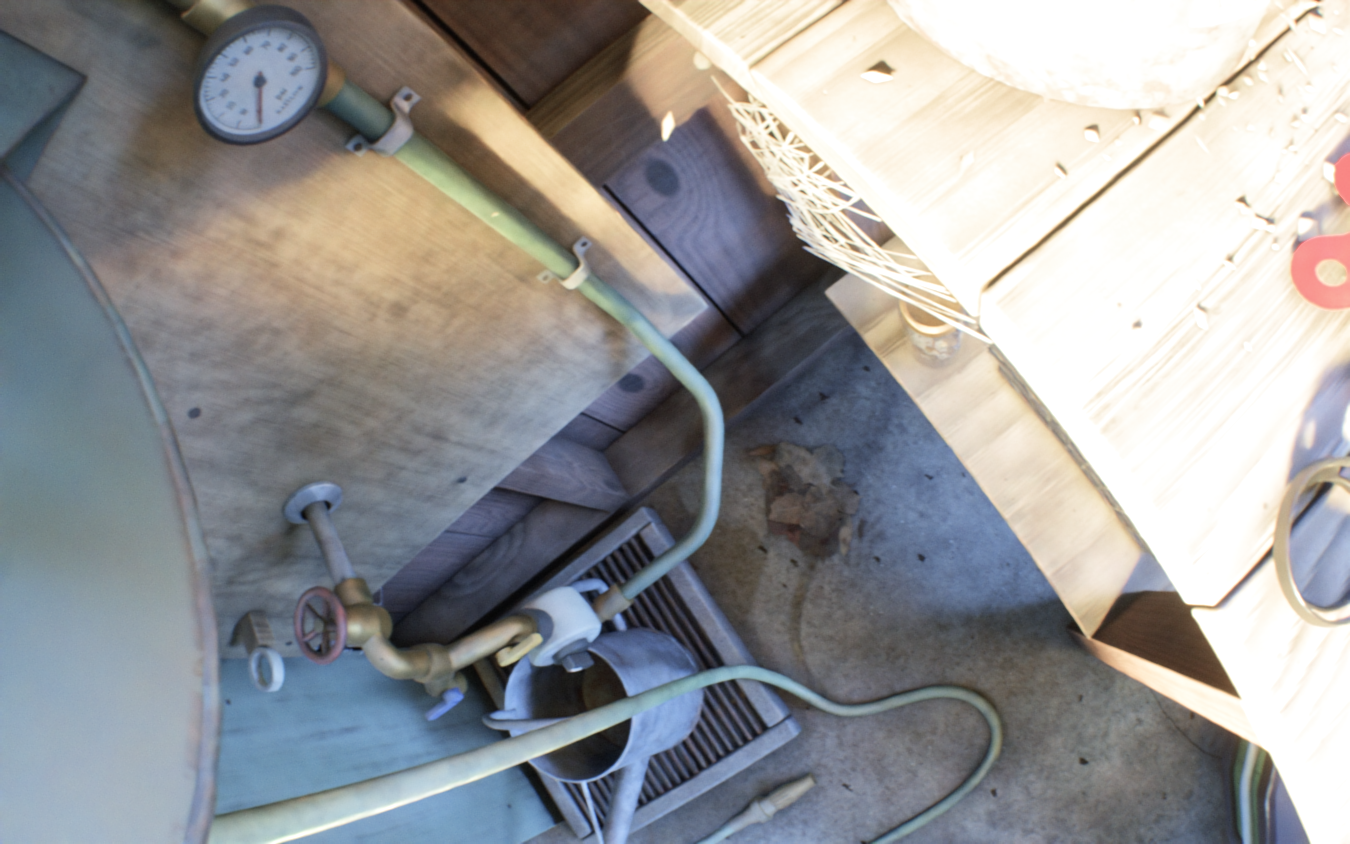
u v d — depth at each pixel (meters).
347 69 0.323
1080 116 0.256
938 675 0.991
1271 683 0.198
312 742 0.812
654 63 0.529
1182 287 0.234
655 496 1.183
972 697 0.954
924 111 0.280
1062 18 0.203
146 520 0.179
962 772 0.952
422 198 0.434
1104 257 0.247
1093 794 0.875
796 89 0.302
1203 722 0.831
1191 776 0.821
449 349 0.578
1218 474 0.220
